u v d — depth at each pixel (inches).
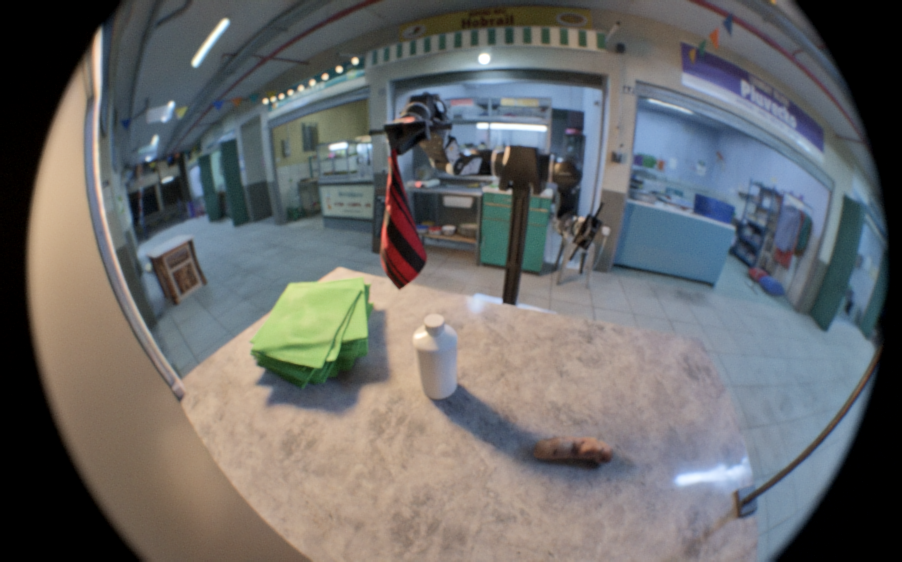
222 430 11.14
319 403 15.51
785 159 63.97
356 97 109.38
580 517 8.51
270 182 159.10
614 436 12.93
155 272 66.47
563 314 77.24
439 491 10.76
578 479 10.73
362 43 92.58
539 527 8.44
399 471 11.75
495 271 104.33
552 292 89.47
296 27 65.51
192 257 79.44
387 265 18.38
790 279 69.27
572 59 70.88
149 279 87.99
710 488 6.72
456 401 16.69
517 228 35.14
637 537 6.24
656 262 98.11
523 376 18.68
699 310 73.79
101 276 4.83
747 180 116.73
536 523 8.69
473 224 113.14
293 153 172.92
